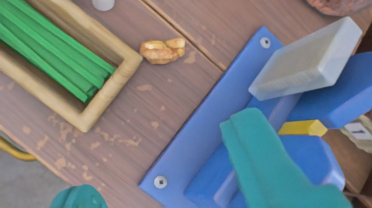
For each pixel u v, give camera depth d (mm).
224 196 162
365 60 145
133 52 180
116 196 201
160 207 208
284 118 178
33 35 174
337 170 116
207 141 215
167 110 217
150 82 216
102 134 202
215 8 238
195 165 211
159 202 201
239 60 230
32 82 161
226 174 168
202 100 226
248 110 71
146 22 220
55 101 164
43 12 190
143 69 215
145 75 215
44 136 191
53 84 188
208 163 205
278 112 177
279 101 180
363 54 151
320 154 125
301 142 145
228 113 222
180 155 208
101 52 199
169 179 204
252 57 233
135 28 217
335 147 540
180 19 228
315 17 268
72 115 166
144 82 215
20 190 977
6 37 170
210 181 180
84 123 168
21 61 183
